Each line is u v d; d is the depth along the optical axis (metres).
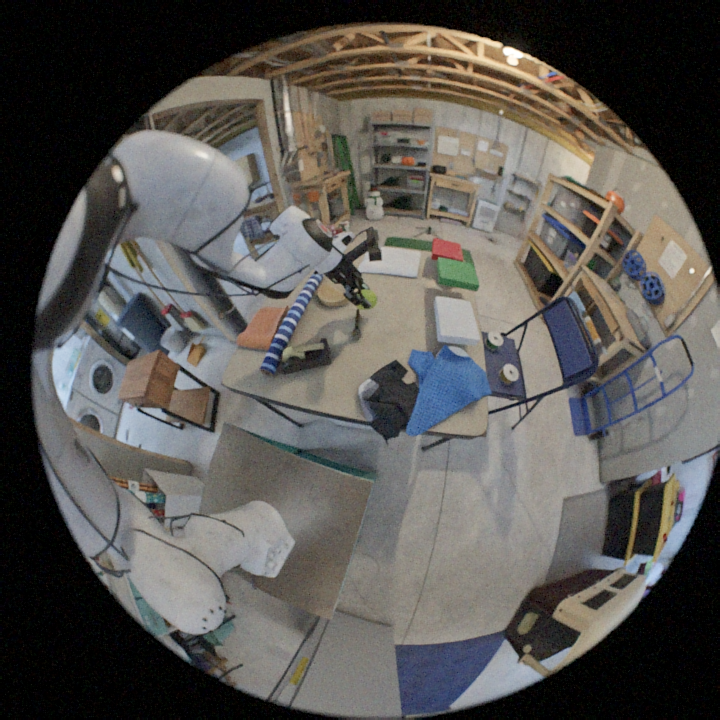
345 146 1.797
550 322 0.671
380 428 0.486
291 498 0.382
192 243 0.114
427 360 0.534
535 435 1.100
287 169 1.127
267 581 0.256
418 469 1.049
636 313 0.620
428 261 0.810
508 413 1.189
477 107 0.783
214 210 0.099
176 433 1.065
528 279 1.853
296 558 0.306
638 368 0.634
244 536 0.219
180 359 1.419
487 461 1.048
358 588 0.681
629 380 0.648
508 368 0.783
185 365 1.383
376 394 0.496
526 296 1.799
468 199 2.418
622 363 0.828
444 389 0.493
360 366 0.553
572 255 1.051
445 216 2.578
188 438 1.061
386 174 2.318
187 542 0.101
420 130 1.452
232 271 0.212
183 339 1.469
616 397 0.872
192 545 0.102
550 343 1.487
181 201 0.062
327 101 0.845
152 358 0.615
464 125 1.174
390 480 1.022
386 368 0.547
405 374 0.533
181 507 0.484
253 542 0.230
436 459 1.073
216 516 0.210
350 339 0.597
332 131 1.414
